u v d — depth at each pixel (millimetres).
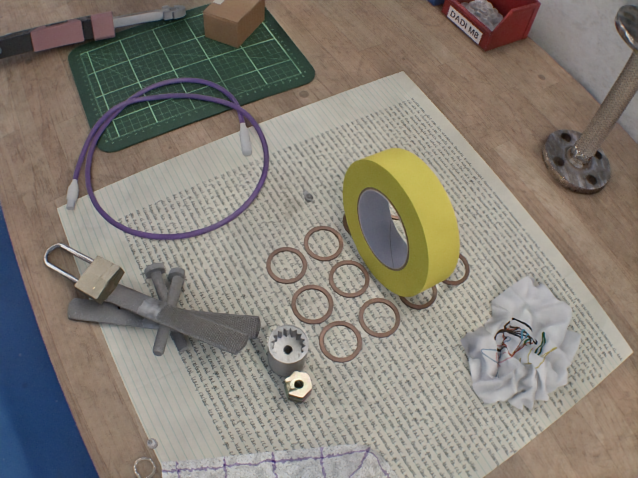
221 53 706
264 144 625
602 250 591
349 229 562
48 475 1211
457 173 631
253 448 460
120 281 532
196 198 588
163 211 577
